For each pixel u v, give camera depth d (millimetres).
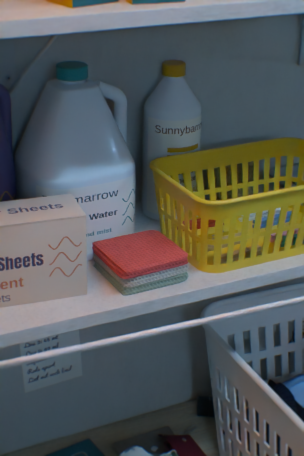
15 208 1086
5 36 896
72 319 1068
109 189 1175
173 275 1141
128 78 1305
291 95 1452
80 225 1076
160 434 1498
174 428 1534
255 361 1495
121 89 1307
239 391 1312
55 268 1088
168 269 1135
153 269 1119
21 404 1445
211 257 1212
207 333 1372
